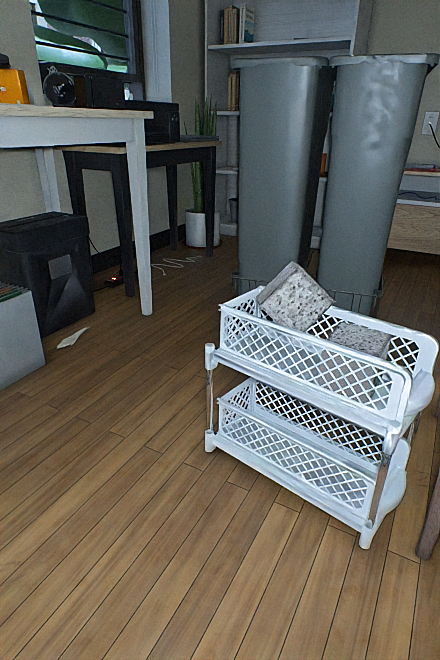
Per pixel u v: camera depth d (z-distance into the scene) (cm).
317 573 74.2
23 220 147.4
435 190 245.5
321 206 280.6
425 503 88.3
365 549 78.4
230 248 261.8
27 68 158.9
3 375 121.7
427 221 217.1
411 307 182.3
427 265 236.8
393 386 66.4
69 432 106.4
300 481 86.8
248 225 142.2
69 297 157.7
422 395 68.7
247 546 78.7
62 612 67.7
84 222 154.9
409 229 222.6
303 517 84.7
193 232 256.3
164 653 62.7
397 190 123.9
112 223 218.0
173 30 225.7
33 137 108.2
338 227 132.5
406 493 90.6
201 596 70.3
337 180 126.7
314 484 85.2
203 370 133.8
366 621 67.2
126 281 185.0
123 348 145.7
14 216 168.0
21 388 123.3
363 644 64.2
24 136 106.0
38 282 143.7
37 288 143.9
